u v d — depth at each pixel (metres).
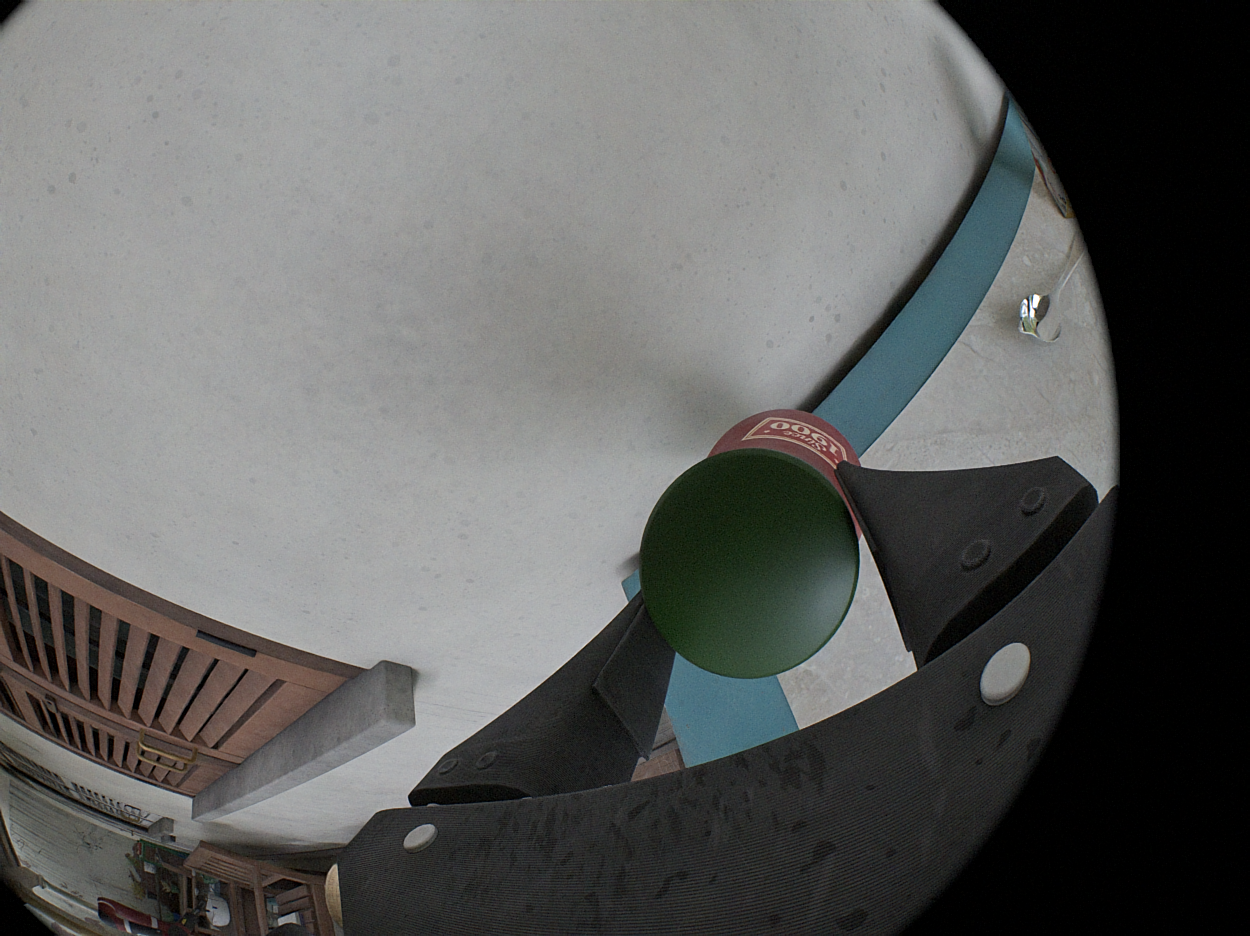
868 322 0.314
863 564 0.251
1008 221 0.171
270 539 0.374
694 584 0.104
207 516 0.350
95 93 0.151
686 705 0.316
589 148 0.227
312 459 0.331
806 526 0.088
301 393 0.298
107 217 0.202
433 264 0.260
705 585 0.102
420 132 0.213
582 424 0.343
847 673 0.227
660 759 0.673
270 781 0.622
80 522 0.336
